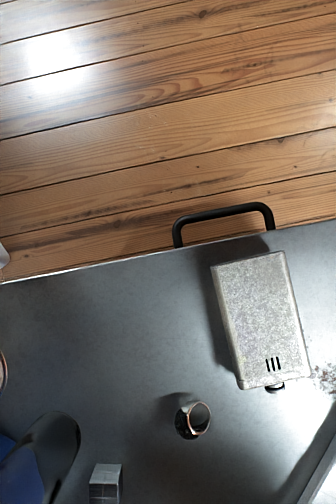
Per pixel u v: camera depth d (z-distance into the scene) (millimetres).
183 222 291
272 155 983
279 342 198
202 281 220
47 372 226
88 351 225
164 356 222
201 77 992
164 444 223
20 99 1021
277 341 198
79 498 226
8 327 227
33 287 226
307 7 975
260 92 984
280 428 219
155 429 223
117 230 1009
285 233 218
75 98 1012
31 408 227
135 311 223
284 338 198
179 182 998
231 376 220
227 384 220
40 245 1021
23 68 1020
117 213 1017
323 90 974
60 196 1016
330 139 975
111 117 1007
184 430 206
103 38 1006
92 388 225
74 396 225
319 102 975
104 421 225
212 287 220
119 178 1007
